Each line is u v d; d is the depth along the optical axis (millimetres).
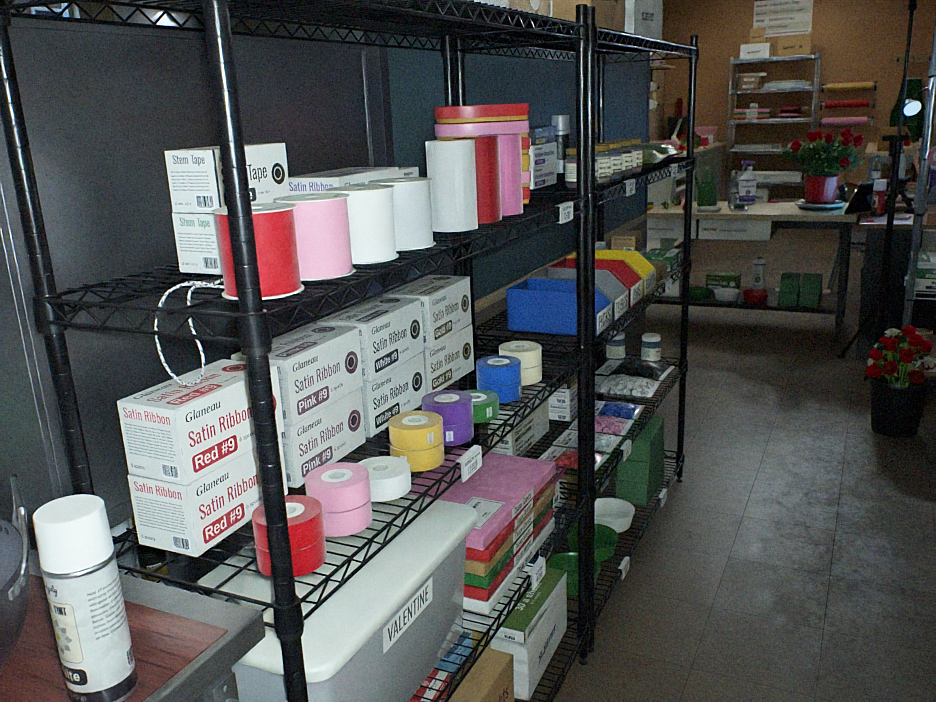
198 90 1322
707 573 2665
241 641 939
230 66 839
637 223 3877
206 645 906
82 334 1166
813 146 4942
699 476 3346
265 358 928
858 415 3899
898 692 2105
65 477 1162
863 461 3416
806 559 2720
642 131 3825
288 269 989
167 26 1203
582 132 1859
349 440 1451
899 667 2196
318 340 1370
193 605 985
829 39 9045
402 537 1441
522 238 2631
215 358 1410
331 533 1169
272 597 1279
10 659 897
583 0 1925
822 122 9193
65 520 760
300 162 1571
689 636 2359
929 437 3621
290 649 1029
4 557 948
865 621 2391
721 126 9752
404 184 1248
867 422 3813
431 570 1367
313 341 1365
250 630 952
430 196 1294
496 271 2471
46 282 1040
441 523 1484
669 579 2641
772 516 3005
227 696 967
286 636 1019
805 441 3636
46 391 1122
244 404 1189
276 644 1165
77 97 1126
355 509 1170
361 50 1721
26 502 1180
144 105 1229
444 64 1952
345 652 1150
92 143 1154
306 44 1556
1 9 933
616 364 3047
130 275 1184
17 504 839
